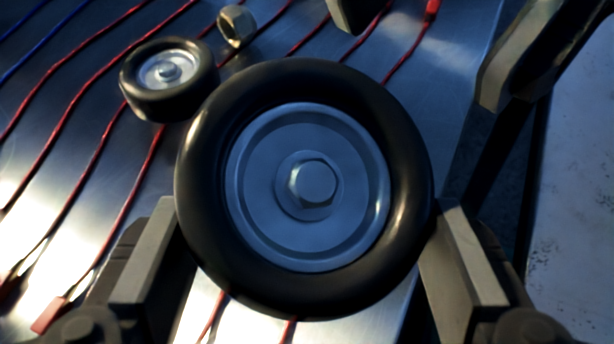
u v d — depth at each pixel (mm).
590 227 300
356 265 97
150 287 83
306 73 100
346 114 106
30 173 282
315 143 106
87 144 297
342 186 105
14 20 384
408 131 104
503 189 1240
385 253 98
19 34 372
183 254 105
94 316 75
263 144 103
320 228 103
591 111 358
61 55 352
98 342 71
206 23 366
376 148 107
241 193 98
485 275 85
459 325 86
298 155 103
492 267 93
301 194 97
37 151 296
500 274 91
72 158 291
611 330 261
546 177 324
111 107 316
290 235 100
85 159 289
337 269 99
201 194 89
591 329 262
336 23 135
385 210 104
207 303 230
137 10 382
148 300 82
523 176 1261
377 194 105
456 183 1260
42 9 391
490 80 102
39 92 329
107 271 92
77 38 364
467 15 353
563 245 293
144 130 301
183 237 99
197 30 361
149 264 88
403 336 1028
